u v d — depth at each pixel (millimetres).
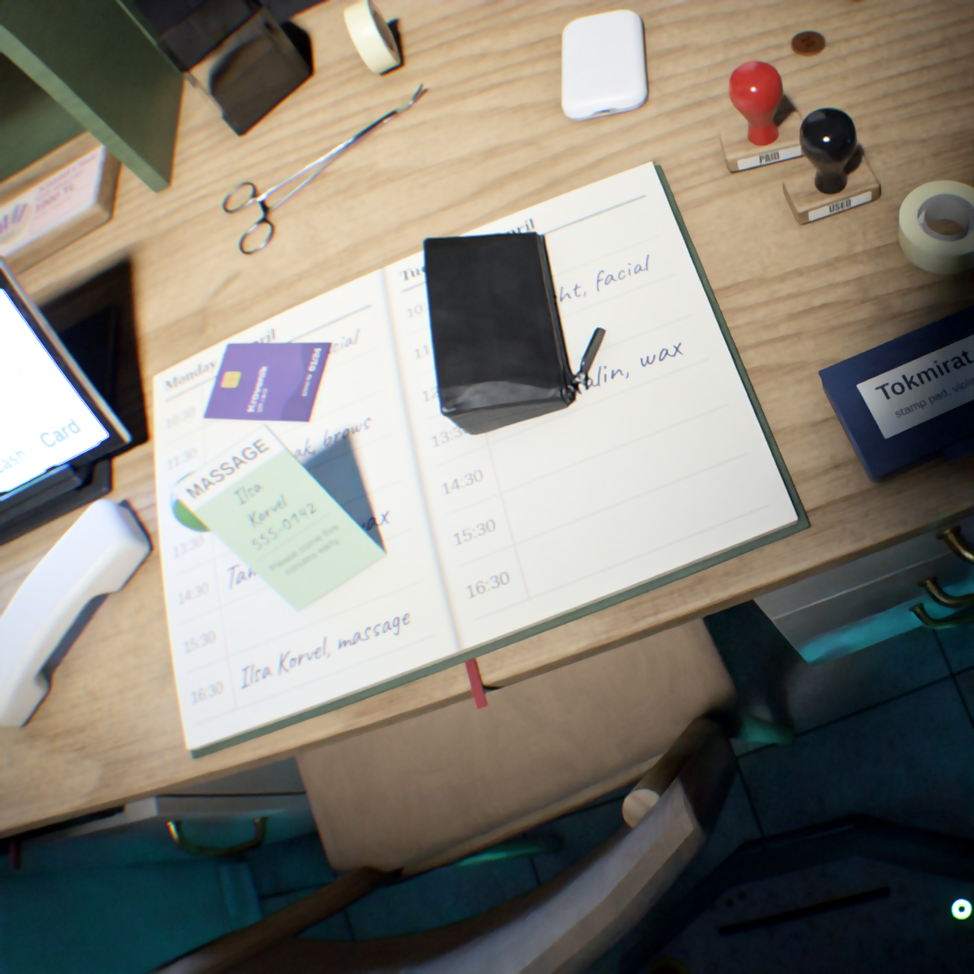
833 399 406
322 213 494
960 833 1004
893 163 480
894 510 400
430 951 392
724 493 396
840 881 764
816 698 1080
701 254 462
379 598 383
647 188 469
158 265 491
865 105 499
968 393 403
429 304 401
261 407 426
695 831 317
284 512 354
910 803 1022
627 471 402
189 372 442
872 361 412
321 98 538
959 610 1035
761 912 756
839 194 453
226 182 515
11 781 356
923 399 403
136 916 764
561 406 411
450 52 544
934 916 746
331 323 447
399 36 557
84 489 419
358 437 418
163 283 484
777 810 1027
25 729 368
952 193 446
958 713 1063
